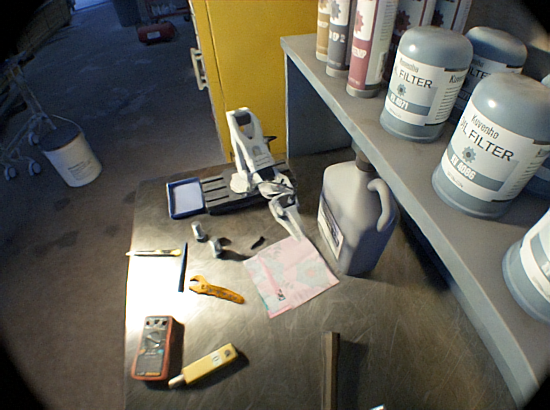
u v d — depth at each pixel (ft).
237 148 2.091
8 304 4.744
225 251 2.310
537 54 1.122
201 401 1.591
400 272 2.139
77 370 4.050
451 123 1.290
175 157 7.611
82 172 6.778
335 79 1.613
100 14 22.150
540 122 0.621
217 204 2.488
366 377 1.663
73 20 22.265
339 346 1.719
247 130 2.076
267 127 3.600
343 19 1.377
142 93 10.348
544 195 0.947
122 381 3.986
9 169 7.161
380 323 1.887
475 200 0.869
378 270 2.158
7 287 4.998
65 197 6.718
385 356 1.741
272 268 2.173
